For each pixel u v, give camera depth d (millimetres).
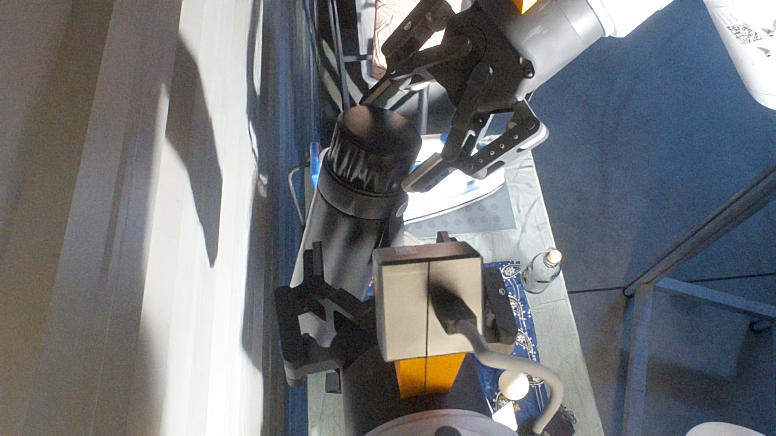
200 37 567
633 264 1655
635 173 1808
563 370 679
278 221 910
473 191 762
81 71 338
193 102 526
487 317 303
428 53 358
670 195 1766
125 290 353
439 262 195
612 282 1628
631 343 1429
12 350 255
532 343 694
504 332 294
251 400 676
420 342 201
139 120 394
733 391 1476
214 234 553
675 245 1308
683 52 2058
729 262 1653
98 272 322
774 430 1428
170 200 466
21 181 287
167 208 461
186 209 479
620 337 1550
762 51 348
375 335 288
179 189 476
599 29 315
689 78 1998
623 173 1809
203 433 471
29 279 271
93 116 333
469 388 244
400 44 377
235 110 707
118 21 379
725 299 1455
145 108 411
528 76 328
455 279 198
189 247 478
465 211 784
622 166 1822
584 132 1891
